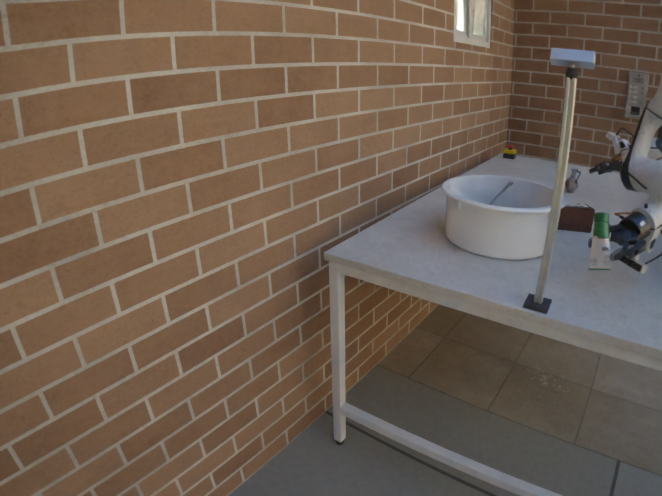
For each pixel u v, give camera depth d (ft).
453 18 6.203
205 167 3.365
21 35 1.991
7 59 1.971
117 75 2.574
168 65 2.858
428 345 7.206
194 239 3.450
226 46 3.206
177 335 3.522
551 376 6.260
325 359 5.515
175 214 3.245
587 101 8.248
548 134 9.061
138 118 2.791
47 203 2.415
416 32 5.419
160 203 3.113
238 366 4.224
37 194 2.347
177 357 3.570
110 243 2.851
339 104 4.516
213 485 4.300
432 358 6.876
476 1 7.490
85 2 2.233
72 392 2.803
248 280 4.066
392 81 5.230
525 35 8.571
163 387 3.507
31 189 2.307
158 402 3.492
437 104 6.377
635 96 7.494
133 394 3.264
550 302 3.159
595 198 5.817
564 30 7.993
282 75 3.767
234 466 4.521
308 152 4.313
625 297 3.228
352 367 6.163
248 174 3.751
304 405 5.380
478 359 6.788
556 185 2.787
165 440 3.635
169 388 3.564
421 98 5.929
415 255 4.110
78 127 2.460
